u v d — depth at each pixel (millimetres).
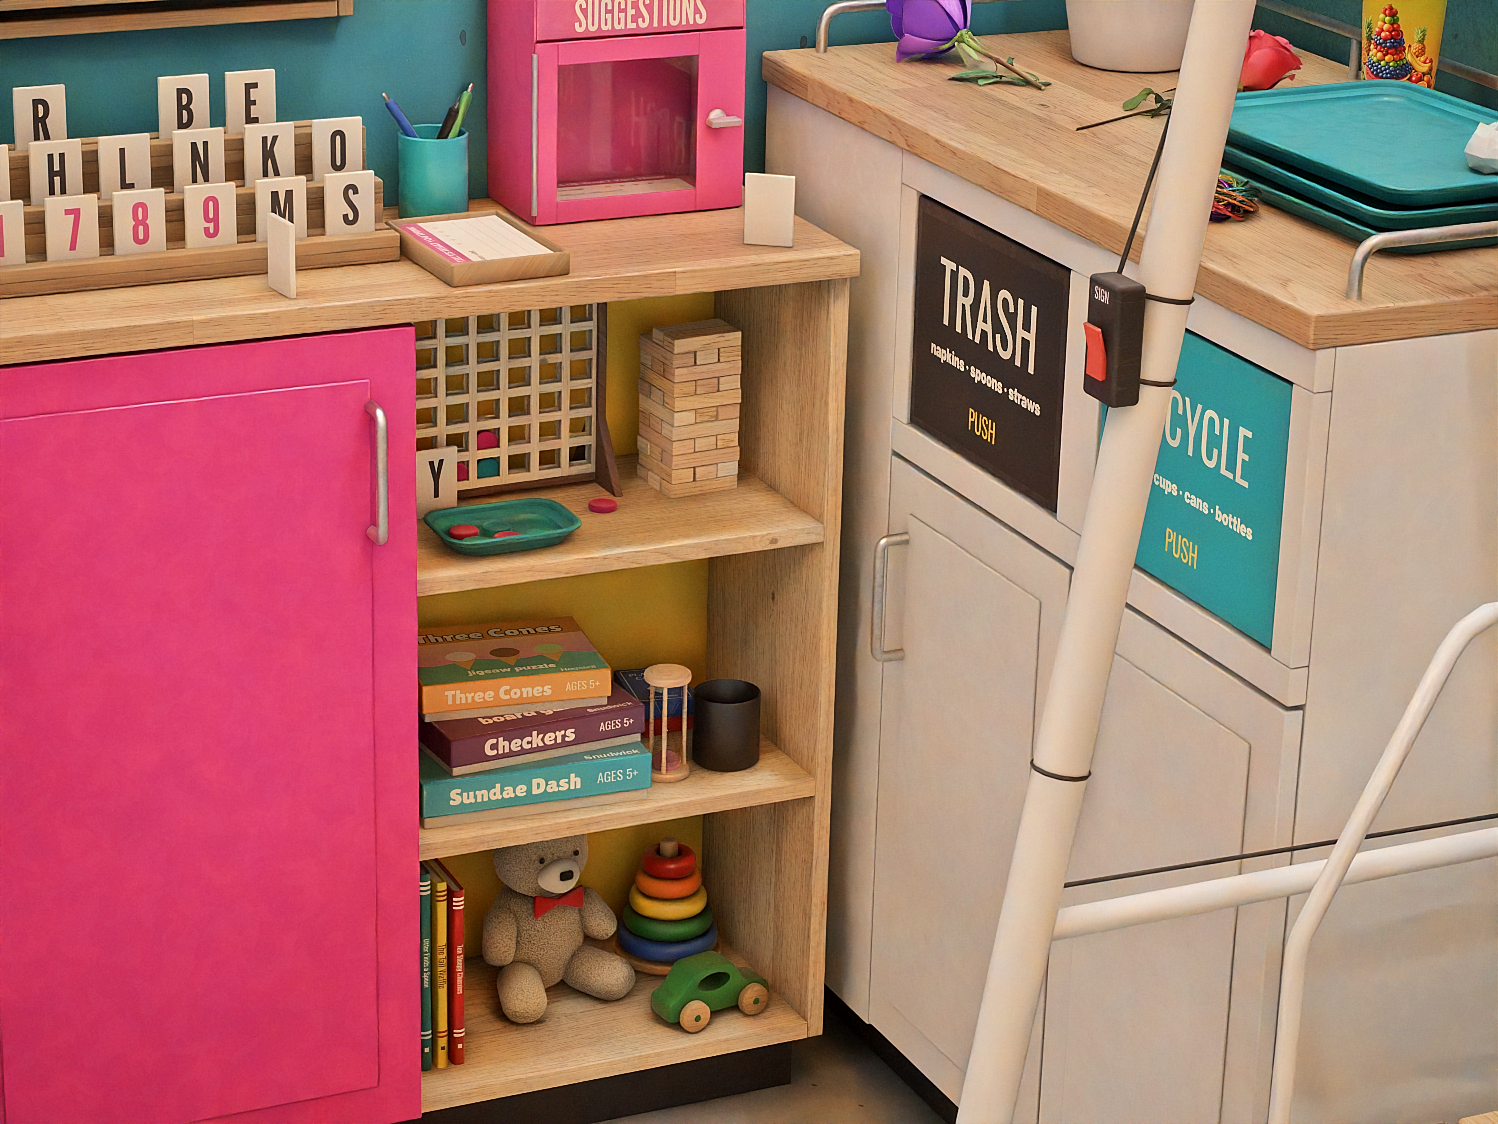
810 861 3626
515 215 3477
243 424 3180
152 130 3379
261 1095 3413
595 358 3549
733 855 3806
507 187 3488
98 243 3204
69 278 3183
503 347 3499
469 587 3353
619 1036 3644
